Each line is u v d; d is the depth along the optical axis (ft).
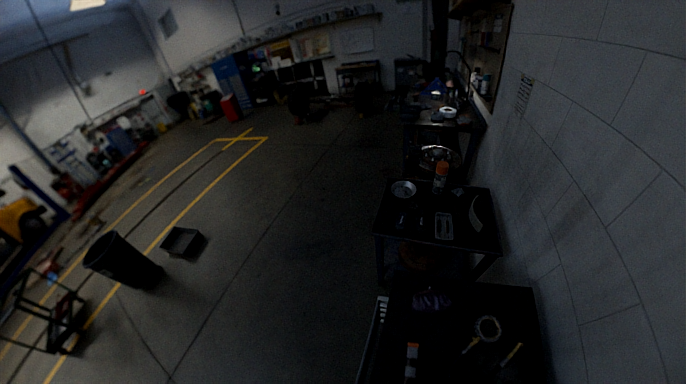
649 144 0.646
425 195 3.472
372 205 7.005
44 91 10.865
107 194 13.259
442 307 1.505
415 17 12.671
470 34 5.325
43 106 11.205
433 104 6.078
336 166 9.245
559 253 1.515
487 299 1.504
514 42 2.630
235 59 18.313
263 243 6.427
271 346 3.925
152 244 7.121
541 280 1.707
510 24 2.665
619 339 0.627
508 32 2.805
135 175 14.889
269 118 17.488
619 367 0.541
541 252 1.831
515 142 2.854
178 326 4.327
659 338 0.383
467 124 4.551
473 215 2.745
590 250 1.117
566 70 1.459
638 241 0.692
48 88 11.212
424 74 8.783
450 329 1.399
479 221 2.617
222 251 6.374
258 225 7.117
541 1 1.620
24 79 8.350
